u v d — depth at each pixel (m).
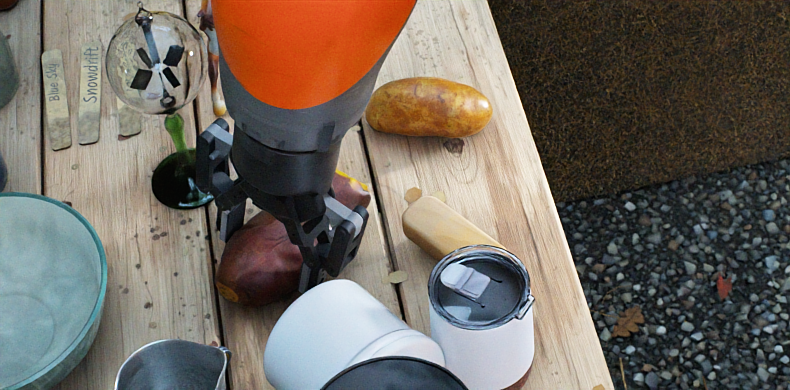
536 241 1.114
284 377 0.973
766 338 2.058
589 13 2.081
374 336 0.951
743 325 2.077
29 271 1.119
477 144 1.185
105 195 1.187
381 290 1.097
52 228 1.111
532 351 1.009
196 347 0.947
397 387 0.839
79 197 1.188
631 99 2.167
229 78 0.893
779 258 2.148
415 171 1.172
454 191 1.155
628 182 2.245
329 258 1.020
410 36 1.277
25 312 1.105
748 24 2.127
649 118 2.189
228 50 0.863
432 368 0.812
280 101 0.875
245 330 1.084
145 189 1.187
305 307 0.974
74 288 1.100
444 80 1.162
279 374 0.977
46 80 1.282
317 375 0.950
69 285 1.103
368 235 1.133
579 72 2.130
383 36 0.844
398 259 1.115
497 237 1.120
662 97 2.173
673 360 2.050
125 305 1.110
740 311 2.094
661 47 2.127
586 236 2.212
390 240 1.130
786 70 2.179
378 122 1.178
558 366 1.037
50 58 1.300
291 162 0.944
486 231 1.125
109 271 1.133
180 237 1.150
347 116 0.907
